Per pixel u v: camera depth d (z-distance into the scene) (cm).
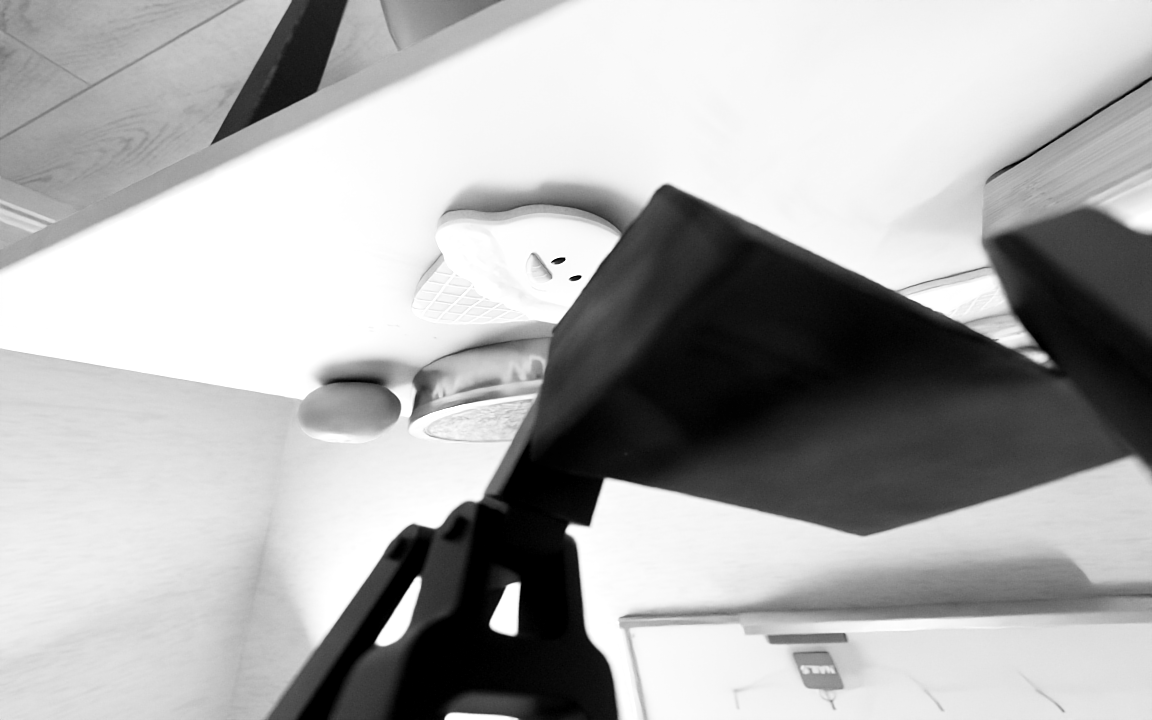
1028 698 43.2
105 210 10.7
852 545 54.9
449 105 8.5
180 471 77.6
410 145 9.3
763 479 5.9
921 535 53.1
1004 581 48.7
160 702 64.5
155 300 14.0
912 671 46.8
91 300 13.6
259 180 9.7
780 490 6.2
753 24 7.7
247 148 9.1
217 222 10.9
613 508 67.3
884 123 10.5
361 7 51.3
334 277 14.0
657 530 63.5
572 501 7.1
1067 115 11.0
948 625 44.2
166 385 80.4
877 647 48.7
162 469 75.1
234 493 84.9
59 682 56.2
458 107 8.6
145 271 12.5
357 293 15.3
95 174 69.4
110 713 59.5
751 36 7.9
